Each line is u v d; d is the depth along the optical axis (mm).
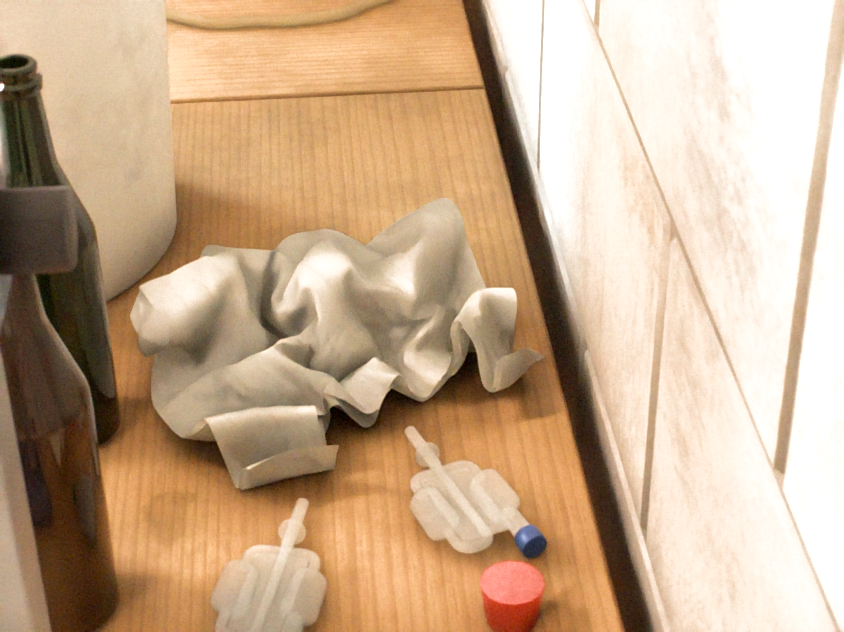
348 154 1435
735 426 774
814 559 659
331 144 1450
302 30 1646
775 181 683
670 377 913
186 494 1064
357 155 1433
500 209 1355
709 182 797
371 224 1338
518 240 1315
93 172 1181
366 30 1644
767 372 712
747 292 738
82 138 1161
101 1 1126
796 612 689
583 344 1219
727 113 755
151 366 1180
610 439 1119
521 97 1470
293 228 1334
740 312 752
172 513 1049
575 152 1191
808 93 632
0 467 655
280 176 1404
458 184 1389
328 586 993
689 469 878
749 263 731
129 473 1082
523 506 1051
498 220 1341
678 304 882
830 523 635
